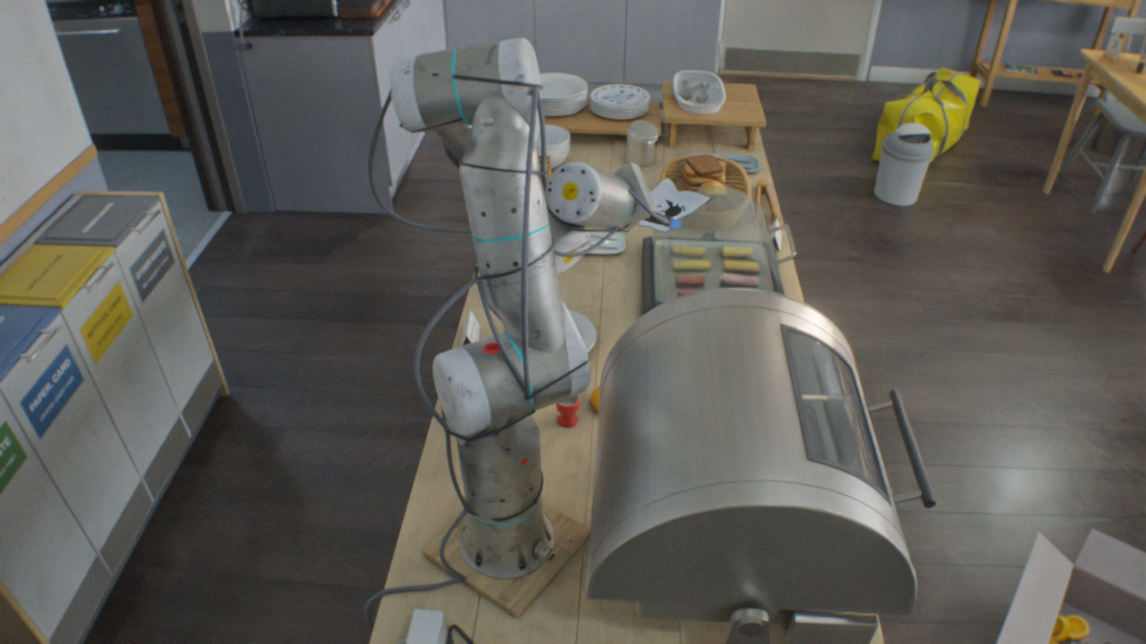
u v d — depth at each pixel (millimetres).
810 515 891
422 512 1420
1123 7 4272
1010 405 2716
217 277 3352
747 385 1039
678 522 917
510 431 1121
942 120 3991
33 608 1769
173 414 2404
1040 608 1889
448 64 989
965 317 3107
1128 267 3386
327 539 2307
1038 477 2457
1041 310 3141
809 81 5011
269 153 3593
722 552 945
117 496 2117
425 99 997
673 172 2407
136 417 2203
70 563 1912
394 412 2718
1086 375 2831
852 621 1011
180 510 2382
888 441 2594
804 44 4934
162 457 2345
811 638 1035
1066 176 4052
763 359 1078
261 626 2079
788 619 1070
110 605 2115
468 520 1280
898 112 3950
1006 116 4641
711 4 4275
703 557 954
